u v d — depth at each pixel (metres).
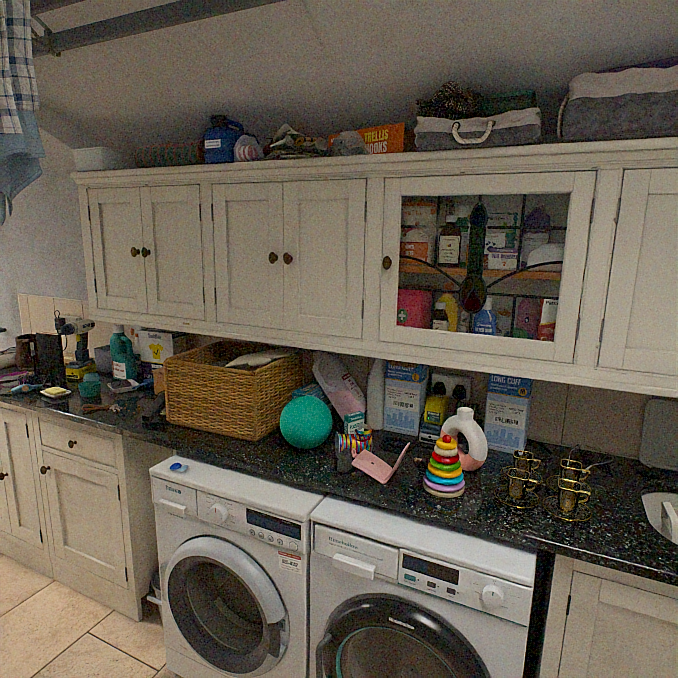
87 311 2.612
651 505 1.427
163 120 1.875
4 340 3.027
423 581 1.193
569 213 1.237
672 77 1.067
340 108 1.592
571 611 1.166
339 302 1.582
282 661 1.461
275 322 1.696
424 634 1.176
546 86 1.321
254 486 1.452
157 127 1.935
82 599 2.082
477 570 1.125
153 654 1.817
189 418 1.735
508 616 1.111
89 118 1.972
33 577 2.208
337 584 1.322
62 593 2.114
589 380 1.280
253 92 1.601
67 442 1.945
